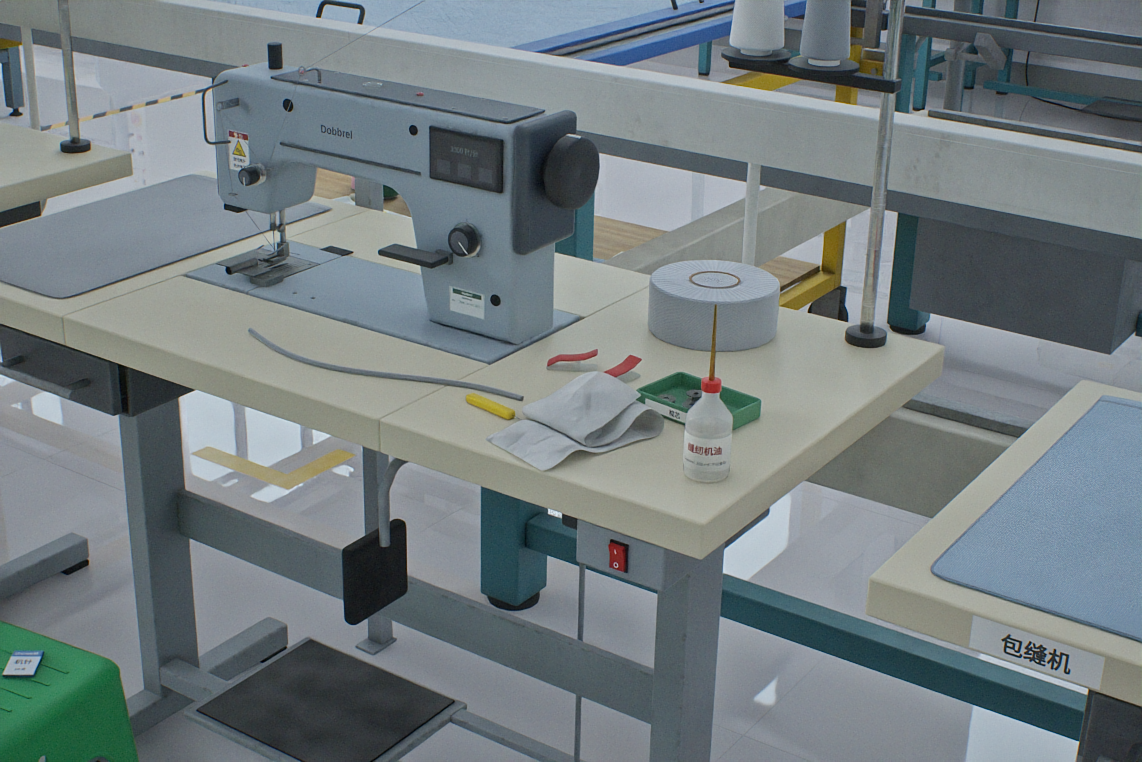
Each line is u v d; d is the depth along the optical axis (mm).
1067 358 3949
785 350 1868
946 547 1441
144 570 2372
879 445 2288
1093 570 1400
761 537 3073
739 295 1855
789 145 1957
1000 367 3885
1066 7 6448
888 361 1844
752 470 1576
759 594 2538
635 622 2782
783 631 2507
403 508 3148
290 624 2749
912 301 3852
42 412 3520
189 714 2247
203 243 2166
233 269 2034
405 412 1684
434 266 1838
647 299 2014
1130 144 3637
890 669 2417
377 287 2026
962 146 1833
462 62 2196
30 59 2719
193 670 2422
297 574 2272
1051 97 6228
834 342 1894
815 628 2472
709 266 1947
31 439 3393
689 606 1819
